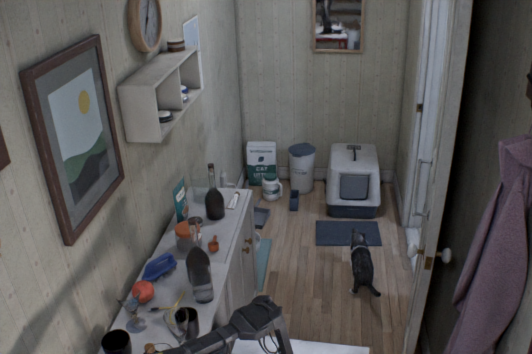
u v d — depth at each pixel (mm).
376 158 3550
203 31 2729
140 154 1896
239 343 1657
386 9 3381
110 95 1607
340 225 3503
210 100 2960
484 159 1620
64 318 1339
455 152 2030
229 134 3548
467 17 1247
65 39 1299
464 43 1282
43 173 1228
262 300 1227
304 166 3806
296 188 3927
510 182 1177
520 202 1127
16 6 1066
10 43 1057
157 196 2105
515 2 1313
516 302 1226
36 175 1196
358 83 3684
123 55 1691
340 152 3663
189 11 2444
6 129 1065
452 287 1969
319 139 3961
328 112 3836
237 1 3511
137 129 1715
